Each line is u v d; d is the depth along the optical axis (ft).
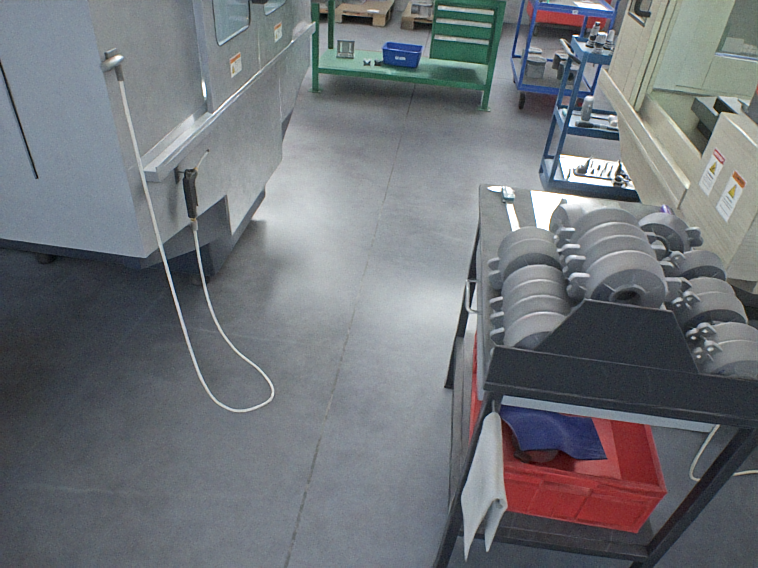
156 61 4.464
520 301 2.987
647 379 2.800
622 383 2.842
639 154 6.827
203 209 5.891
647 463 4.054
